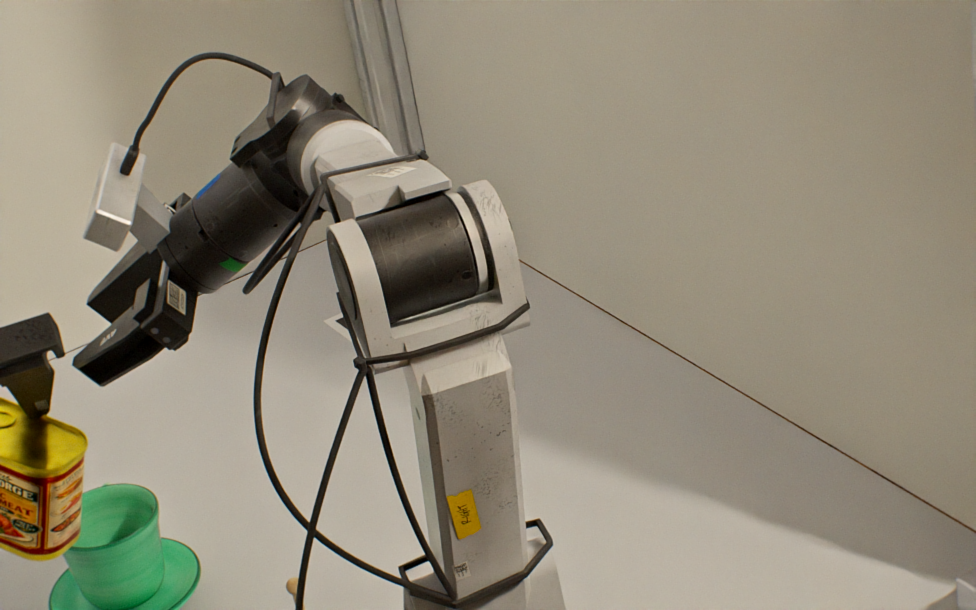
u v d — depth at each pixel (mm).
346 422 1097
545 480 1717
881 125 1469
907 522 1593
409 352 1096
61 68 1927
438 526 1180
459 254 1099
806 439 1709
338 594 1628
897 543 1573
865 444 1652
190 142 2028
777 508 1634
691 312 1803
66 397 1960
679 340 1841
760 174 1624
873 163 1494
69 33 1920
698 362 1828
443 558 1199
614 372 1844
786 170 1592
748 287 1706
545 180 1937
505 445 1144
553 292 1985
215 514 1752
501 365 1108
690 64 1647
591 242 1908
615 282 1900
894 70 1432
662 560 1600
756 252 1675
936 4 1368
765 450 1704
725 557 1591
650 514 1654
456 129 2055
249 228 1350
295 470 1790
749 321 1727
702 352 1814
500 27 1892
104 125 1971
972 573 1474
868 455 1654
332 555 1674
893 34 1417
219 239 1355
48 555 1461
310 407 1875
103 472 1836
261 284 2093
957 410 1528
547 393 1832
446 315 1114
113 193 1344
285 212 1347
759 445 1712
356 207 1124
